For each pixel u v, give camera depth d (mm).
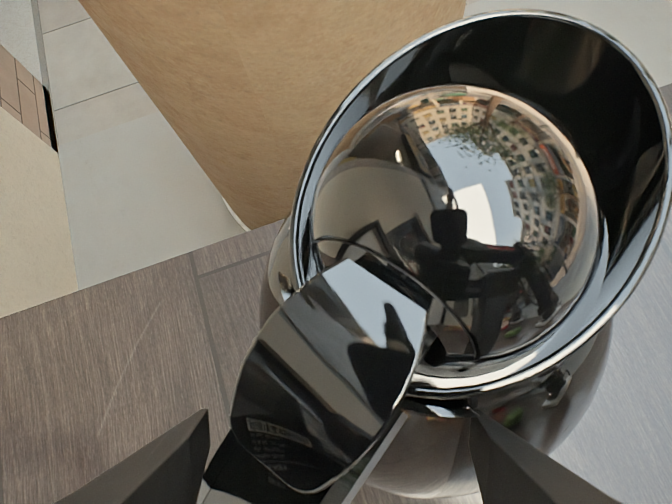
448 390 101
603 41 117
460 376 112
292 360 85
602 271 120
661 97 110
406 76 131
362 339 84
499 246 83
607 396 316
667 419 308
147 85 684
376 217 88
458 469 142
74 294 377
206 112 657
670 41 1274
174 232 1227
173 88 631
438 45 127
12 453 341
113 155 1323
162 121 1346
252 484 107
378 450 105
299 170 776
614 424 310
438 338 93
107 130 1354
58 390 353
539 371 100
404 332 84
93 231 1250
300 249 121
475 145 85
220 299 364
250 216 1041
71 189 1300
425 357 107
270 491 106
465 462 139
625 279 103
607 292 112
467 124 88
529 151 86
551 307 90
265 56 536
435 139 87
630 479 299
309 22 502
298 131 675
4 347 368
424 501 306
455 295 86
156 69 604
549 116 96
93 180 1303
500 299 86
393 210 87
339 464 81
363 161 93
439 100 93
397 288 89
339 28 522
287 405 84
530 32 124
